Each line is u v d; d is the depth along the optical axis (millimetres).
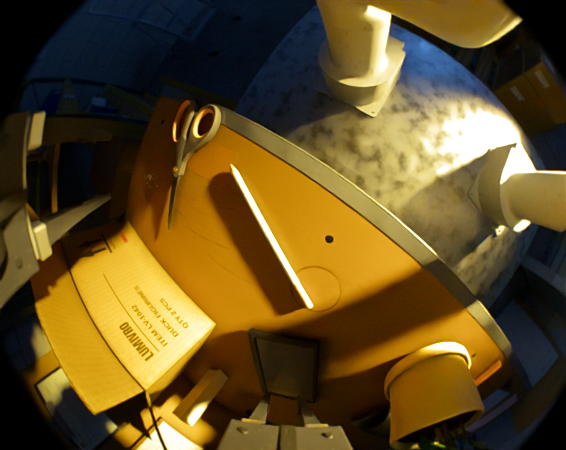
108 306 178
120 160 425
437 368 155
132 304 212
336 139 309
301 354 242
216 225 246
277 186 210
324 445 77
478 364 173
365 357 228
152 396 187
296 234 217
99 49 435
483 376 163
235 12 868
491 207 209
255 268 243
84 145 882
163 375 169
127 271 244
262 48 937
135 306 214
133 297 222
